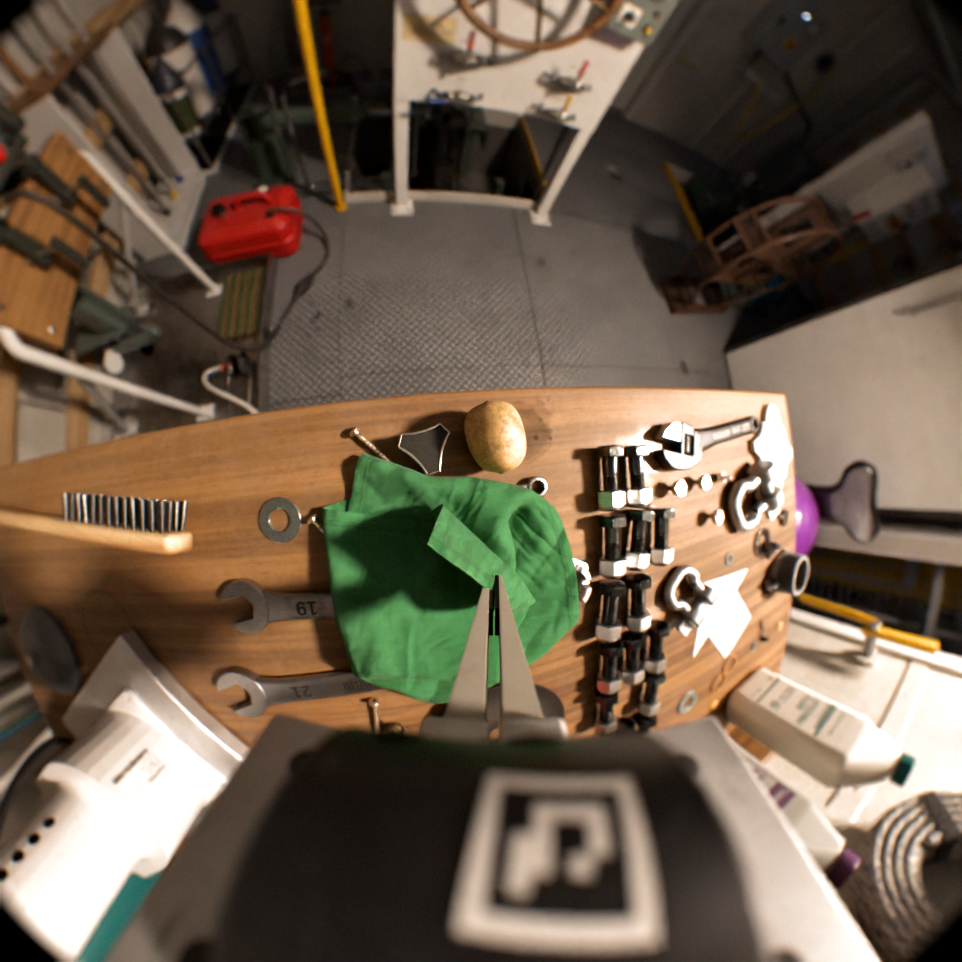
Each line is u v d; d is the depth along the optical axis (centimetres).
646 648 25.3
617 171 137.0
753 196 174.3
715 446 28.1
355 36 77.5
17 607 10.1
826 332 85.8
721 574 28.0
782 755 18.7
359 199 100.2
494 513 19.0
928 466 51.7
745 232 76.9
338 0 49.3
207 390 86.4
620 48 40.1
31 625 9.8
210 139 78.5
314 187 88.2
